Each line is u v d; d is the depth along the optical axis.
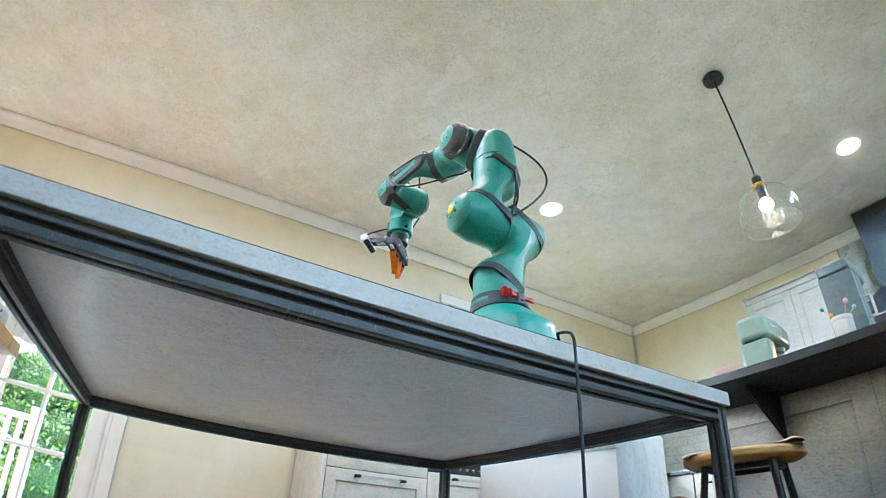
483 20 2.091
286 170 3.128
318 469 2.342
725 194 3.008
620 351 4.817
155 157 3.044
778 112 2.341
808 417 1.353
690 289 4.203
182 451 2.521
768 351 1.619
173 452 2.495
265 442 1.624
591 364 0.810
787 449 0.999
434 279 3.945
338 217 3.580
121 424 2.395
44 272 0.614
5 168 0.451
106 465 2.274
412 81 2.437
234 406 1.290
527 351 0.755
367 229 3.701
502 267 0.961
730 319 4.042
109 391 1.301
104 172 2.891
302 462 2.646
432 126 2.716
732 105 2.354
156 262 0.518
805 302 3.161
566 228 3.516
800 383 1.331
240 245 0.570
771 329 1.689
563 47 2.181
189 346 0.850
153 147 2.955
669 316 4.644
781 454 1.006
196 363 0.945
